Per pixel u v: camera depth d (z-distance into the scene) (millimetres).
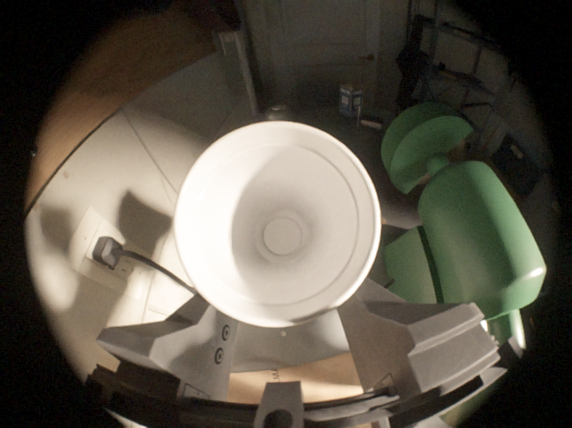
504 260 105
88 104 107
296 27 1002
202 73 355
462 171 168
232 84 540
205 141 409
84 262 123
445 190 182
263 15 944
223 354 69
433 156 250
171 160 292
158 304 236
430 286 217
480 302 114
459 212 160
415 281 246
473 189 152
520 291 86
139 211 221
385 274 321
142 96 200
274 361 256
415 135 231
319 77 1343
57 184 96
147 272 226
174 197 304
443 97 1437
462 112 1508
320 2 822
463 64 1072
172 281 281
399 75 1370
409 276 260
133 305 187
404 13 870
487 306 109
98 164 147
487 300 108
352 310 72
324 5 839
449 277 160
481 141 1693
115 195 177
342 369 234
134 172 209
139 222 220
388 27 1014
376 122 564
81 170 124
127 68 144
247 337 283
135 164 209
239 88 607
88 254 129
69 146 96
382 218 392
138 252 209
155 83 220
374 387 50
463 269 141
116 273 165
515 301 89
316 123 655
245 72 629
